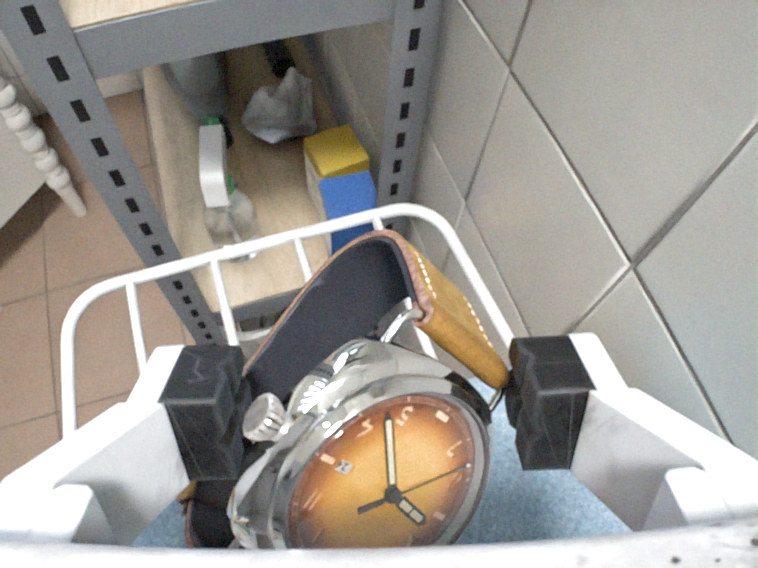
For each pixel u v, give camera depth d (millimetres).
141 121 1494
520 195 381
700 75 205
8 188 1092
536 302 402
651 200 255
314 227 350
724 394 239
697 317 245
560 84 299
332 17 365
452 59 424
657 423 73
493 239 446
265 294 697
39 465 68
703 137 213
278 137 776
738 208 206
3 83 945
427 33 402
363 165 668
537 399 82
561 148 320
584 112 286
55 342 1186
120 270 1278
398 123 482
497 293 468
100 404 1130
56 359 1168
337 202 629
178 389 83
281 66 849
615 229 289
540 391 81
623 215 279
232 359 91
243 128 821
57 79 327
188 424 83
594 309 331
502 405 286
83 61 323
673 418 74
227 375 91
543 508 262
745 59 183
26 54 304
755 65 179
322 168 650
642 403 77
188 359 90
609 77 258
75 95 343
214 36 346
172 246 527
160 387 84
